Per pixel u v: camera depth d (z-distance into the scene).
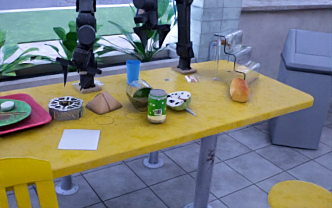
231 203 2.157
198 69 1.961
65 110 1.303
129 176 2.340
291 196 1.509
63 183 2.139
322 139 2.966
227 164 2.541
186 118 1.409
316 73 2.548
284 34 3.669
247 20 3.312
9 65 2.518
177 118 1.404
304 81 2.588
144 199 2.141
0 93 1.510
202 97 1.610
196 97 1.606
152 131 1.297
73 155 1.122
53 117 1.325
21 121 1.286
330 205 1.465
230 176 2.411
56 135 1.226
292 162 2.615
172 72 1.888
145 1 1.440
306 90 2.610
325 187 2.356
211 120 1.407
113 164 2.451
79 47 1.357
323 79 2.559
